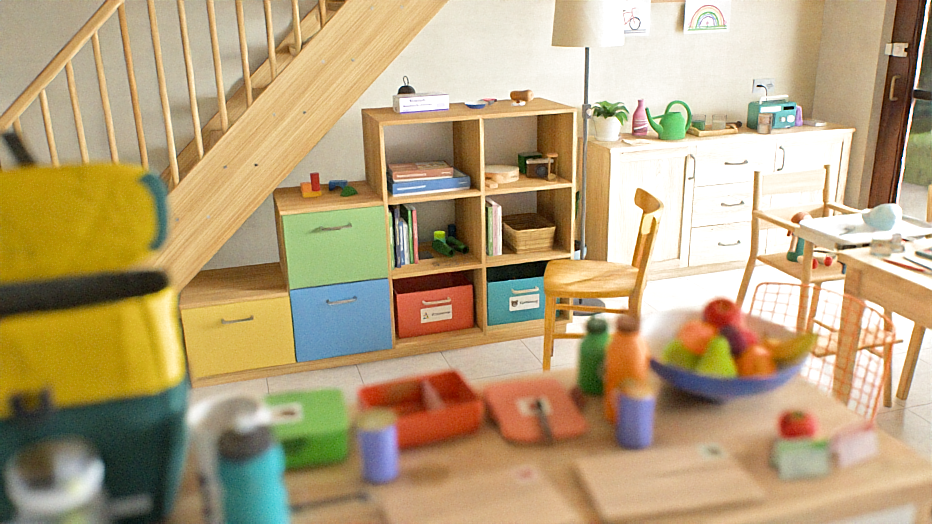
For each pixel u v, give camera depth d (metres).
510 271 4.081
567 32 3.619
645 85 4.555
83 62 3.692
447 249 3.692
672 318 1.492
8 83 3.630
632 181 4.265
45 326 0.929
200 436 0.955
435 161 3.650
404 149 3.779
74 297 1.069
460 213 3.855
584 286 3.180
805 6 4.701
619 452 1.213
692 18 4.480
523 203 4.044
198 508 1.106
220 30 3.820
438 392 1.370
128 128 3.833
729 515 1.062
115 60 3.728
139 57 3.754
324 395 1.282
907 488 1.118
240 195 3.194
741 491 1.098
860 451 1.177
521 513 1.065
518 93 3.757
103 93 2.946
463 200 3.777
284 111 3.146
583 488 1.128
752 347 1.332
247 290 3.409
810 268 2.874
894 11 4.339
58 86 3.692
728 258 4.590
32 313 1.058
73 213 1.055
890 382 3.088
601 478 1.136
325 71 3.145
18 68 3.623
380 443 1.131
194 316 3.291
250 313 3.356
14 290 1.042
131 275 1.082
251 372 3.468
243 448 0.866
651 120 4.299
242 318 3.352
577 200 4.326
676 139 4.341
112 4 2.856
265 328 3.395
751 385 1.239
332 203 3.362
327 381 3.446
